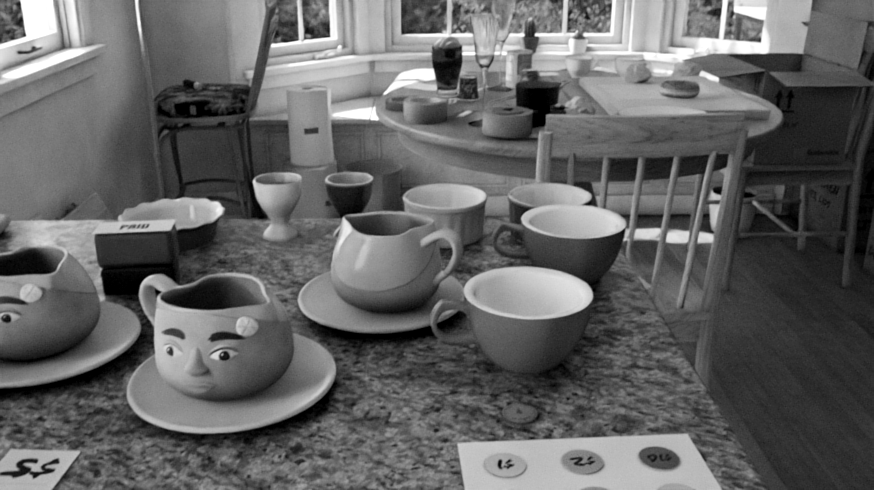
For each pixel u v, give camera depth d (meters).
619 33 4.069
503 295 0.671
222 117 3.138
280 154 3.686
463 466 0.522
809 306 2.880
